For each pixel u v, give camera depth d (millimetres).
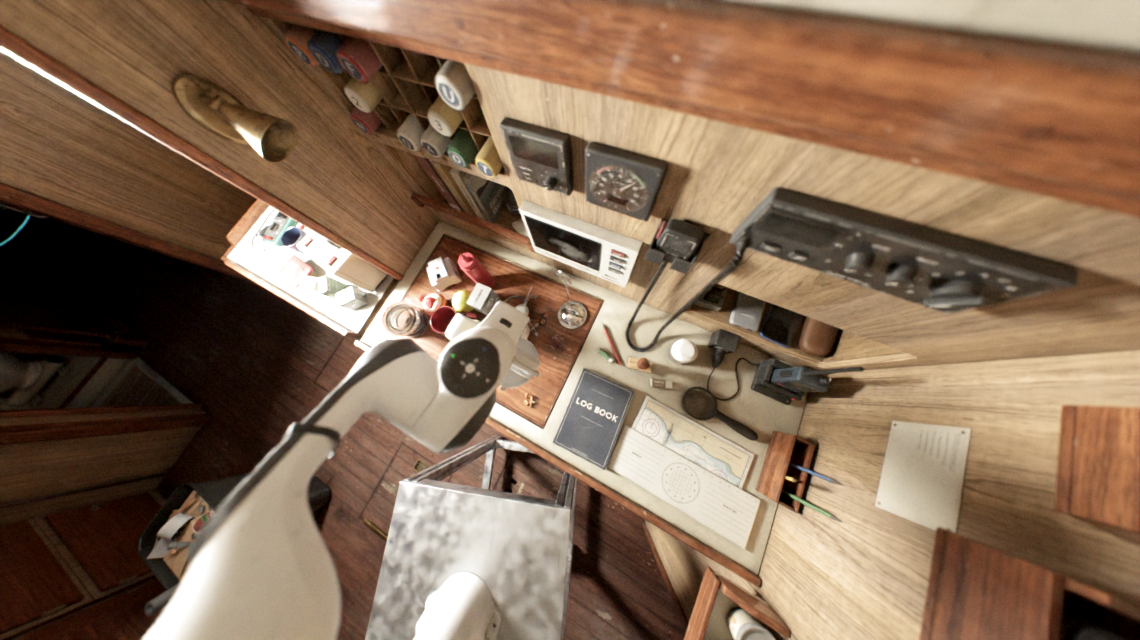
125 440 1504
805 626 482
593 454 710
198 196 1386
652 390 750
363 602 1395
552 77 311
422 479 784
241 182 511
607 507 1380
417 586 673
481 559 672
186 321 2052
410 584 676
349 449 1625
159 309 2118
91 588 1207
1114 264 239
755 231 357
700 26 189
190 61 417
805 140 254
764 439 685
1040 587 241
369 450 1609
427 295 923
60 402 1834
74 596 1153
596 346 804
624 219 498
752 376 729
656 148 341
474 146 539
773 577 579
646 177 365
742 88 208
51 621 1088
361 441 1630
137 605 1214
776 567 582
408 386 342
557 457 727
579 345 811
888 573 408
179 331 2033
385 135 625
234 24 438
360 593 1408
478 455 1190
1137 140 149
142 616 1194
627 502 669
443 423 336
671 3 191
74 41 339
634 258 554
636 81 237
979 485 360
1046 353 347
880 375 547
